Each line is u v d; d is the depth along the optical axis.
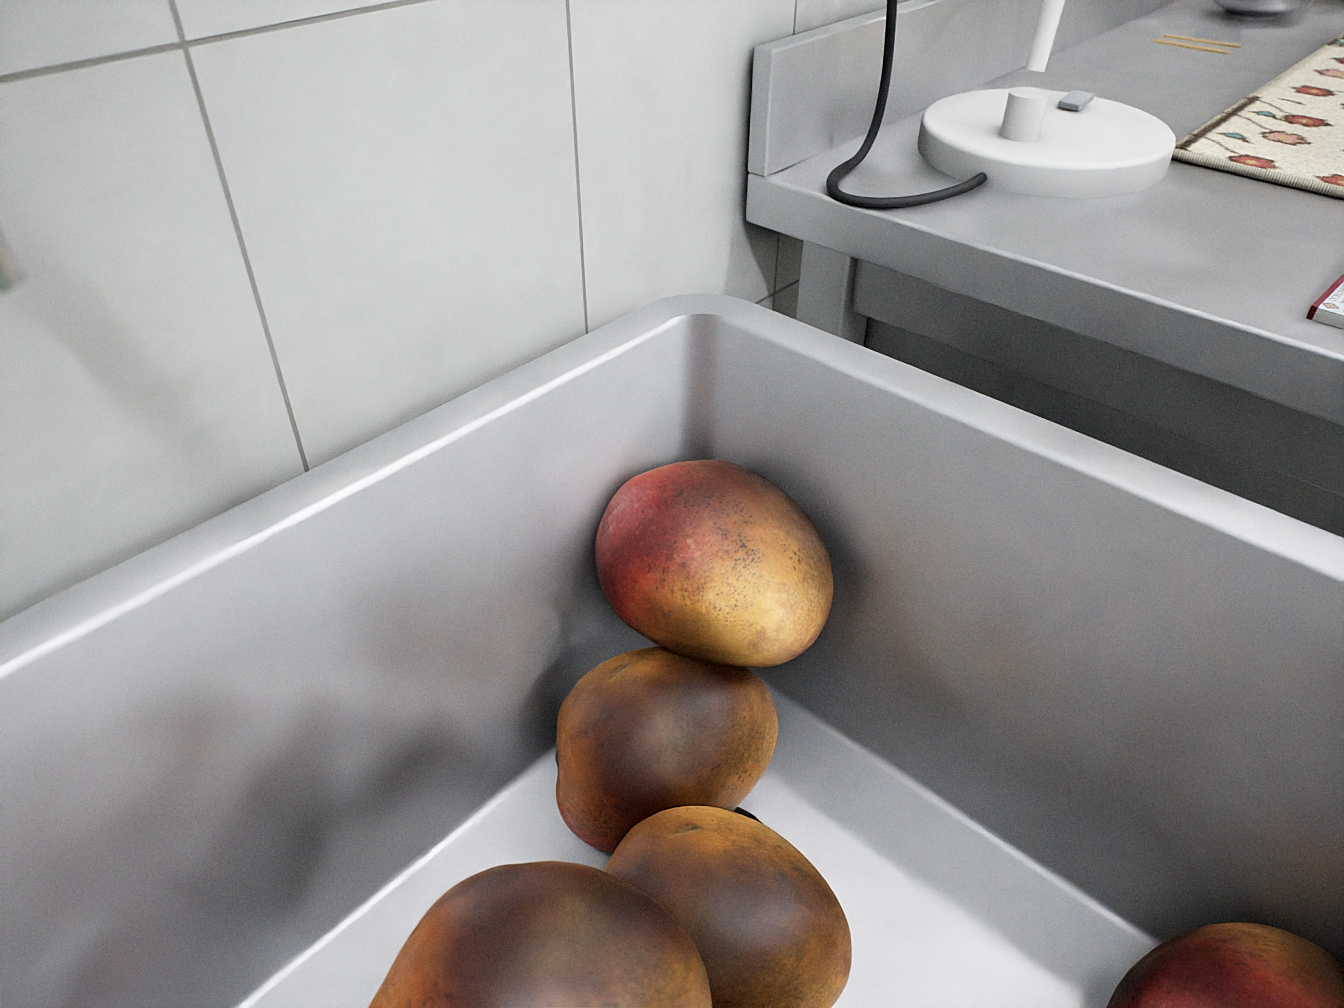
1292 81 0.806
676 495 0.558
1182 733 0.494
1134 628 0.484
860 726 0.675
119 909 0.453
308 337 0.469
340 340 0.484
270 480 0.488
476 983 0.369
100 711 0.401
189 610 0.412
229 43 0.386
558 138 0.532
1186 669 0.475
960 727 0.605
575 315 0.603
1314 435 0.529
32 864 0.407
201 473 0.458
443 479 0.491
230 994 0.537
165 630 0.407
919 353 0.722
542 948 0.377
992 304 0.581
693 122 0.608
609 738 0.552
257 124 0.408
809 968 0.456
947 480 0.522
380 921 0.585
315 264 0.456
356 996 0.550
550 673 0.640
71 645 0.378
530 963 0.373
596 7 0.514
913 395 0.515
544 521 0.566
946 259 0.587
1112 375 0.592
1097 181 0.617
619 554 0.561
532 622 0.600
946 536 0.541
